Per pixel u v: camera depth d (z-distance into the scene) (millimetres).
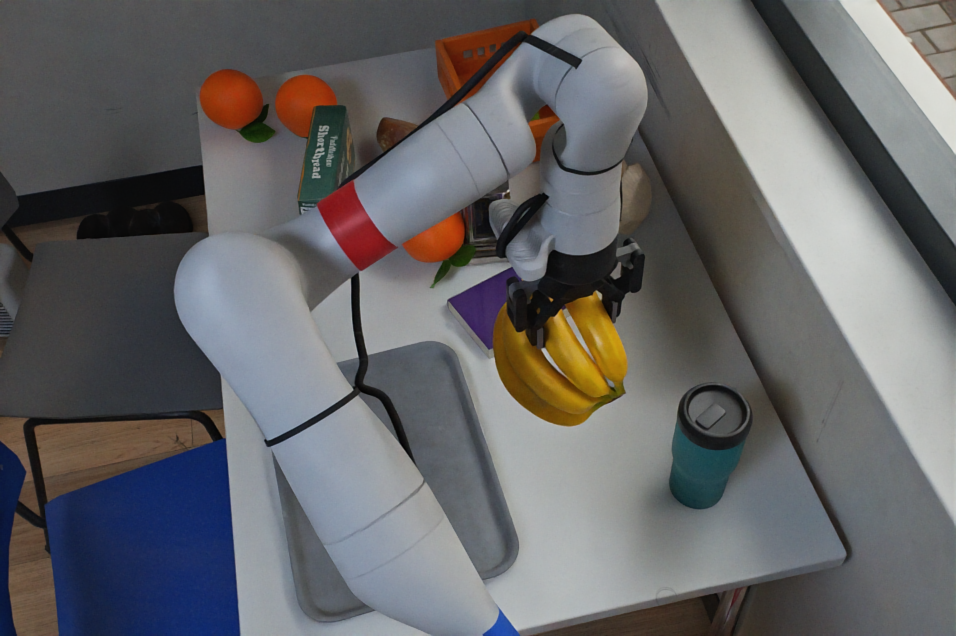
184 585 1528
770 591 1569
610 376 1042
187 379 1748
